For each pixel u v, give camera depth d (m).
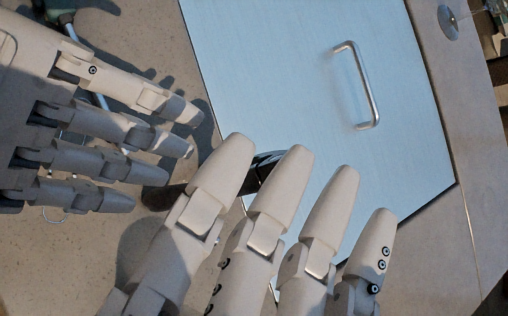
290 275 0.109
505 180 0.793
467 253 0.673
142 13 0.386
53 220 0.322
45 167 0.154
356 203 0.532
